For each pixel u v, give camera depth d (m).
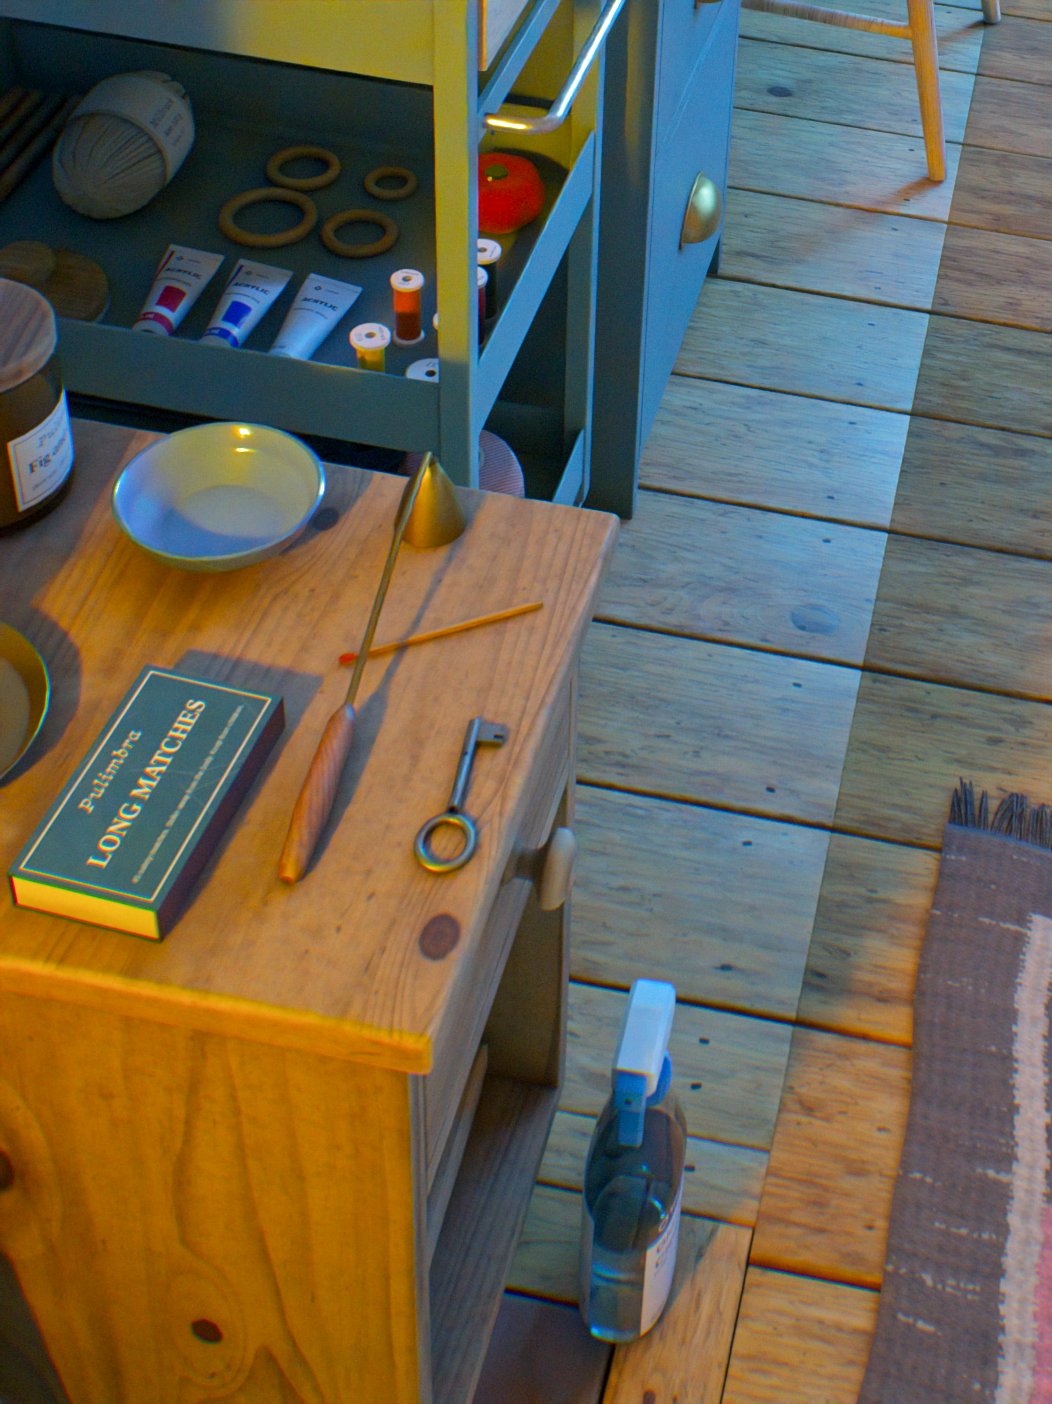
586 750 1.589
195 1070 0.819
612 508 1.803
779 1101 1.359
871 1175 1.321
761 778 1.582
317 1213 0.863
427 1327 0.925
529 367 1.731
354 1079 0.805
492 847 0.836
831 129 2.387
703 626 1.710
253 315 1.356
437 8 1.103
